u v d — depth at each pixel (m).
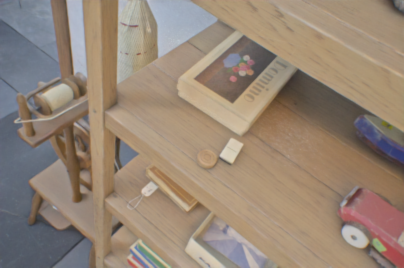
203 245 0.752
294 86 0.690
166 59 0.660
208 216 0.723
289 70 0.651
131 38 0.688
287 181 0.541
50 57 2.133
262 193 0.518
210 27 0.755
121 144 1.543
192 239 0.686
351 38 0.274
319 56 0.285
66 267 1.426
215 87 0.580
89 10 0.427
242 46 0.667
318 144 0.604
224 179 0.519
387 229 0.466
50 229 1.504
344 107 0.680
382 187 0.574
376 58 0.264
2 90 1.902
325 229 0.503
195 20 0.905
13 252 1.423
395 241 0.457
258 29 0.305
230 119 0.564
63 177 1.344
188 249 0.722
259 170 0.543
